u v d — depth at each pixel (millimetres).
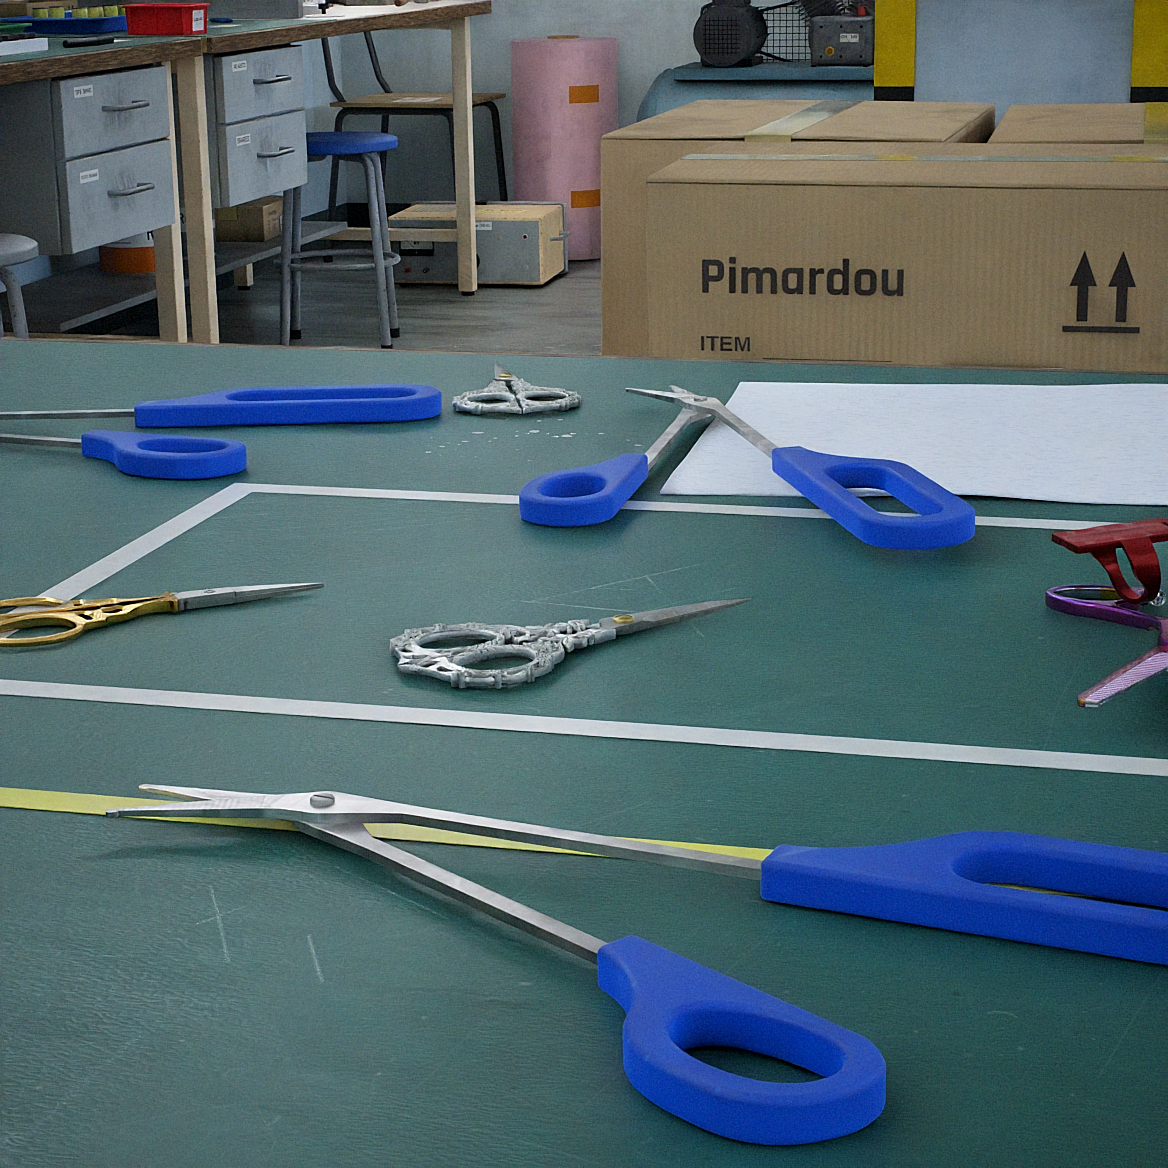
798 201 2067
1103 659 701
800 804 591
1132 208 2010
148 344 1250
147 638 737
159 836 578
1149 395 1058
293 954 511
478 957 508
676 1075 435
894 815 583
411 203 6738
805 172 2108
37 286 5351
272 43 4824
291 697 679
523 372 1155
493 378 1141
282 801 576
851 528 828
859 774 611
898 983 492
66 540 856
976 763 617
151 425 1041
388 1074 457
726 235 2088
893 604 760
